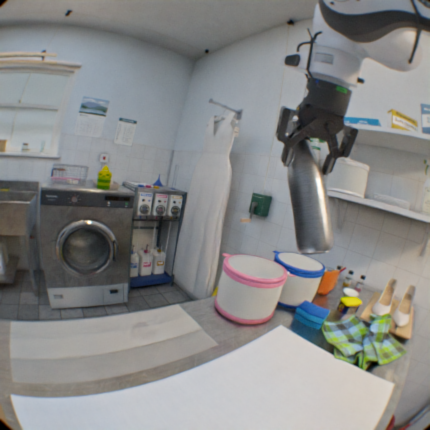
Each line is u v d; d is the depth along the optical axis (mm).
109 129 1923
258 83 1490
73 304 1407
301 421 228
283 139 324
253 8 1097
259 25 1332
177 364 376
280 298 692
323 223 339
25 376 179
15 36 751
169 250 2442
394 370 319
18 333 273
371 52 153
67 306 1373
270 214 1411
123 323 462
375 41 119
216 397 297
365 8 82
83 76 1544
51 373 228
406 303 606
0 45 663
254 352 446
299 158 353
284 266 686
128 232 1609
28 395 140
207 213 1572
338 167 849
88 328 404
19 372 177
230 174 1463
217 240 1519
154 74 2006
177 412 245
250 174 1554
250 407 275
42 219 1151
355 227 978
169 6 1142
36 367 219
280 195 1355
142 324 484
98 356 331
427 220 529
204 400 285
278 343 488
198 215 1623
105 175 1404
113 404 222
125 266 1657
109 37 1511
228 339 493
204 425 223
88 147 1841
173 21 1391
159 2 1071
